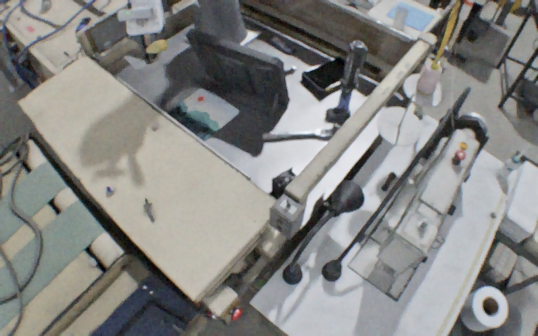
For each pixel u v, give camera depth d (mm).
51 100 1138
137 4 834
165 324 1210
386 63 1369
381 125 915
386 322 872
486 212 1056
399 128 907
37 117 1092
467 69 2717
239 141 1238
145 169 974
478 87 2593
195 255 835
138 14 790
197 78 1423
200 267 818
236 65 1147
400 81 1016
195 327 1557
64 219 921
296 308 899
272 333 1594
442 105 2460
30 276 810
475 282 1246
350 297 914
